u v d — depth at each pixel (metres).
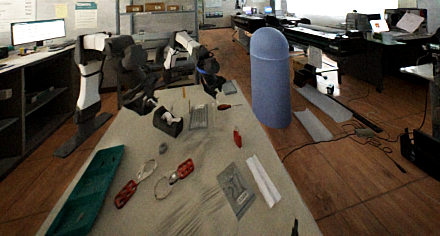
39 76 1.569
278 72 1.429
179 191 0.405
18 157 1.137
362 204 0.875
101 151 0.506
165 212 0.365
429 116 1.504
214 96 0.666
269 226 0.336
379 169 1.052
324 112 1.557
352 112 1.577
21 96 1.164
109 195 0.401
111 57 0.429
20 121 1.159
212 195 0.394
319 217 0.829
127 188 0.408
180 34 0.805
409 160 1.095
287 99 1.455
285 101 1.439
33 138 1.302
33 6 1.964
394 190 0.934
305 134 1.348
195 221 0.348
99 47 0.500
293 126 1.439
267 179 0.422
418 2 2.691
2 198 0.961
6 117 1.142
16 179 1.067
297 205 0.369
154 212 0.365
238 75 2.499
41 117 1.554
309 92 1.964
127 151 0.522
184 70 2.028
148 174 0.442
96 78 0.593
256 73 1.538
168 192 0.401
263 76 1.472
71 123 1.572
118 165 0.477
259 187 0.405
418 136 1.192
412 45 1.998
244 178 0.430
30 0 1.959
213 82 0.656
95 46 0.516
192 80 1.999
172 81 0.977
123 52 0.431
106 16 2.141
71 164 1.157
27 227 0.828
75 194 0.402
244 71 2.638
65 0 2.044
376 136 1.305
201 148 0.524
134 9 1.935
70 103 1.619
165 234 0.329
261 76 1.487
